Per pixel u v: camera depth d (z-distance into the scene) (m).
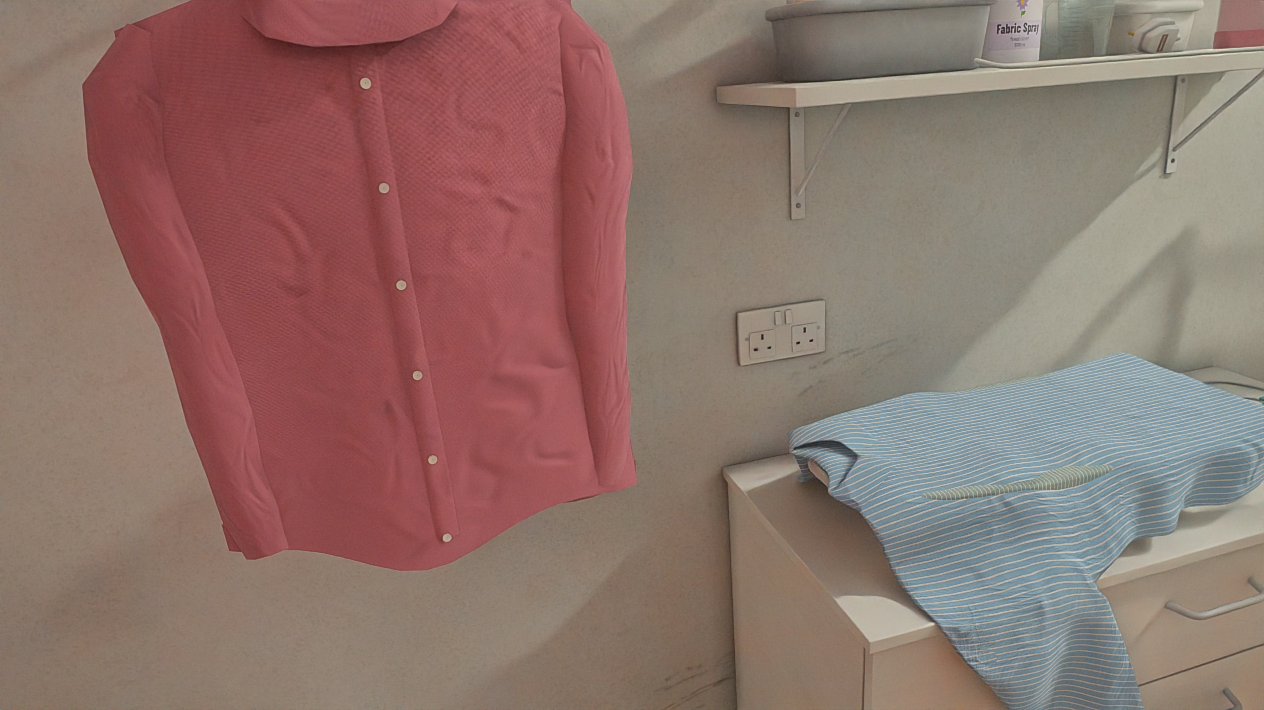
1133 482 0.998
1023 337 1.414
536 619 1.320
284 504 0.908
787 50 1.042
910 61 1.017
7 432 1.019
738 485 1.261
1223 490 1.044
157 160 0.772
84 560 1.094
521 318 0.907
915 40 1.008
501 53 0.821
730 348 1.264
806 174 1.165
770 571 1.203
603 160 0.883
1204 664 1.108
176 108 0.762
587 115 0.869
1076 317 1.433
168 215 0.789
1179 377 1.223
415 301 0.868
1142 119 1.343
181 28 0.744
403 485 0.924
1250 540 1.037
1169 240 1.438
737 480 1.275
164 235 0.792
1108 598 1.006
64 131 0.937
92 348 1.017
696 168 1.160
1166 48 1.058
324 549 0.934
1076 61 1.000
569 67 0.851
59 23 0.904
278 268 0.827
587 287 0.919
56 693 1.140
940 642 0.947
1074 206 1.359
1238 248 1.489
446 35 0.799
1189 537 1.041
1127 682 1.030
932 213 1.288
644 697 1.431
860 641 0.928
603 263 0.916
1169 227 1.429
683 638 1.414
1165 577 1.024
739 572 1.348
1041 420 1.124
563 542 1.289
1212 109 1.376
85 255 0.983
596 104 0.868
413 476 0.924
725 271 1.222
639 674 1.412
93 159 0.763
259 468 0.886
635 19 1.075
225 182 0.791
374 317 0.863
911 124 1.230
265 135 0.784
